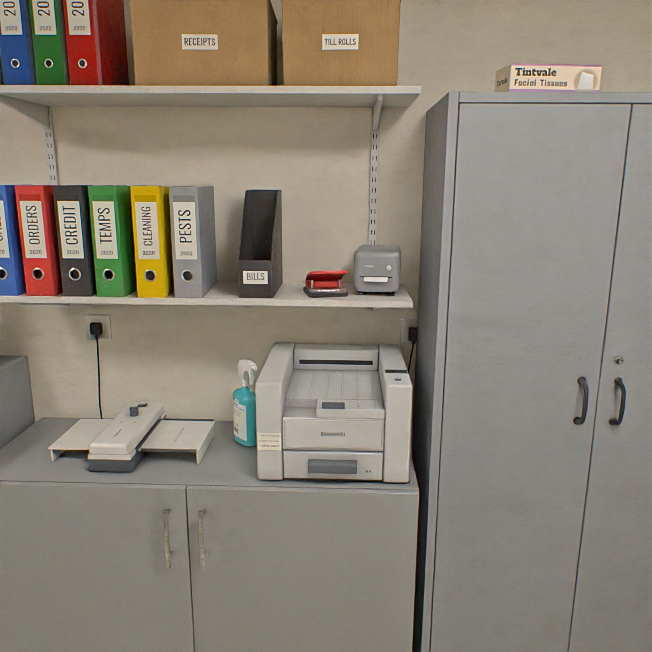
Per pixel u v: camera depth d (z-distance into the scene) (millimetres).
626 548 1635
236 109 1814
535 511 1618
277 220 1735
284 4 1481
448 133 1402
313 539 1615
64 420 2031
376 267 1666
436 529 1643
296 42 1501
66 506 1616
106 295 1658
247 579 1650
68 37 1515
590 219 1436
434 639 1722
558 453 1578
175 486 1603
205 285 1697
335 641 1687
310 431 1584
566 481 1595
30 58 1539
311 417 1583
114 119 1833
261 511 1601
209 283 1766
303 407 1652
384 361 1747
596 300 1481
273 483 1618
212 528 1617
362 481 1632
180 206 1594
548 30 1736
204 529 1619
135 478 1641
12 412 1919
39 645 1723
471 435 1574
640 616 1683
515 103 1398
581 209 1432
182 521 1615
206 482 1621
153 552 1640
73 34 1514
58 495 1609
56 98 1639
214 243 1861
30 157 1867
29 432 1933
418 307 1907
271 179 1859
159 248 1623
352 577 1638
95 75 1536
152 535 1628
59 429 1958
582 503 1609
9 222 1621
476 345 1517
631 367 1517
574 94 1373
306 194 1866
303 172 1851
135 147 1850
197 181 1868
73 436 1795
